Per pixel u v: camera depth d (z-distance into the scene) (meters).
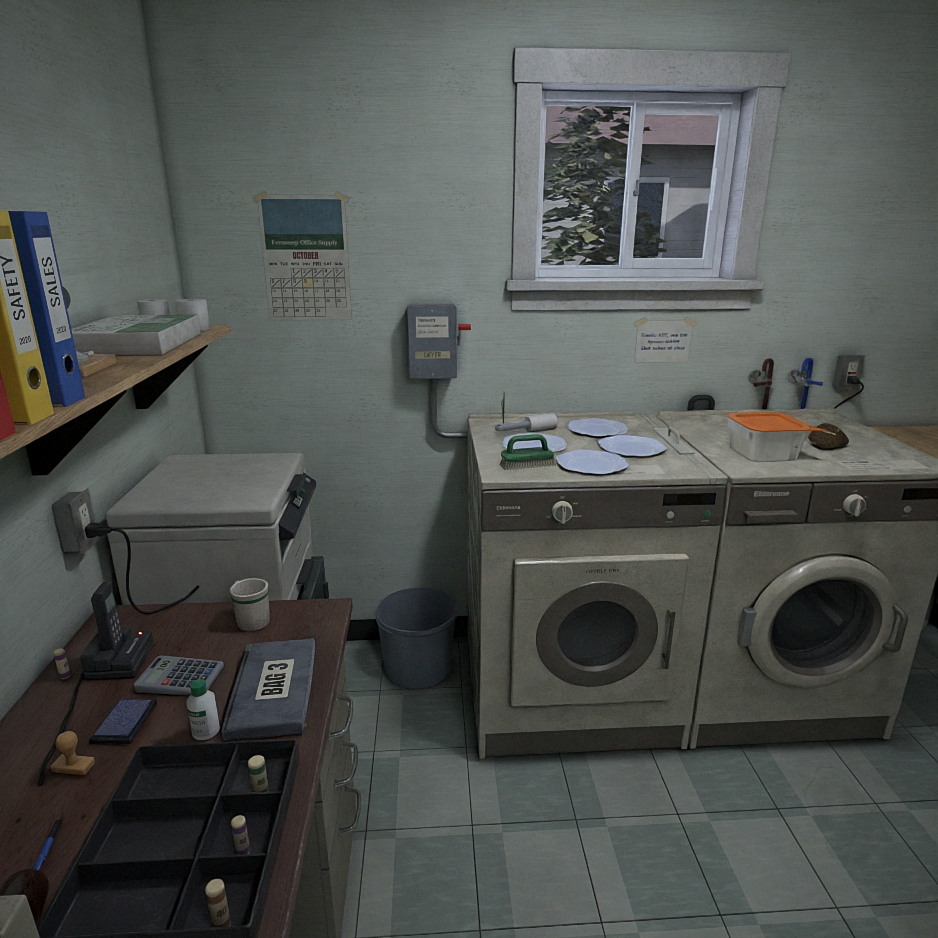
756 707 2.120
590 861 1.807
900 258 2.356
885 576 1.946
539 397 2.448
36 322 1.002
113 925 0.883
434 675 2.469
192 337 1.665
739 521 1.872
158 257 2.038
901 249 2.345
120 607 1.619
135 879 0.943
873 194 2.273
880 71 2.140
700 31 2.067
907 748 2.201
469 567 2.465
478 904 1.694
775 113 2.151
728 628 2.006
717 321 2.392
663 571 1.881
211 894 0.846
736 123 2.258
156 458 1.993
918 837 1.882
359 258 2.236
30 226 0.963
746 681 2.081
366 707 2.379
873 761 2.147
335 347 2.335
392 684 2.498
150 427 1.955
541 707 2.064
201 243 2.187
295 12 1.980
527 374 2.414
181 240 2.180
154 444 1.981
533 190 2.184
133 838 1.008
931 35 2.114
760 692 2.100
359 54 2.029
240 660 1.425
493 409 2.452
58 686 1.343
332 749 1.494
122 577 1.655
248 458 1.957
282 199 2.155
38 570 1.387
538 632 1.920
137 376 1.287
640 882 1.750
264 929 0.883
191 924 0.885
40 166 1.423
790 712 2.137
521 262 2.262
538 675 1.979
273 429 2.424
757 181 2.220
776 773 2.099
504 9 2.013
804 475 1.843
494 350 2.375
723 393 2.489
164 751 1.135
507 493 1.795
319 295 2.268
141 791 1.091
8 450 0.890
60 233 1.496
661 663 1.994
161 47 1.989
